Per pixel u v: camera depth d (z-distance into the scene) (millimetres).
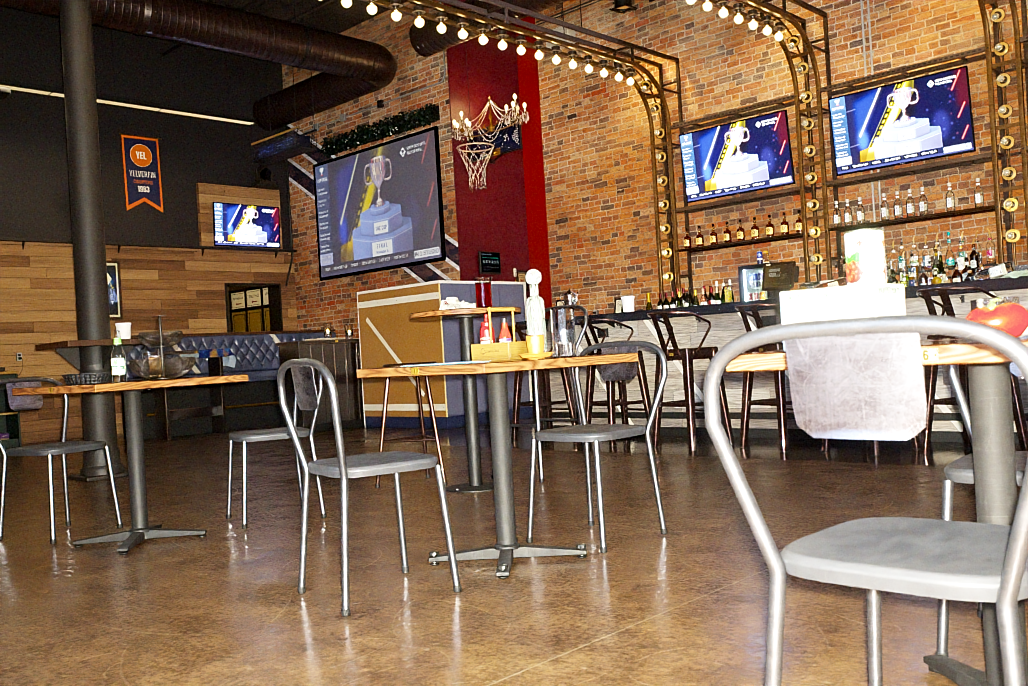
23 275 11931
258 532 4495
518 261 12951
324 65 11658
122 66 12994
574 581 3186
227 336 12516
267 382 12472
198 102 13787
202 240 13660
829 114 9949
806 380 1356
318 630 2784
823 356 1330
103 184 12732
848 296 1837
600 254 12243
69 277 12337
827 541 1526
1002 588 1219
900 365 1258
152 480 6945
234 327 16001
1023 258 8769
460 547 3862
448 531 3141
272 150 13585
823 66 10042
